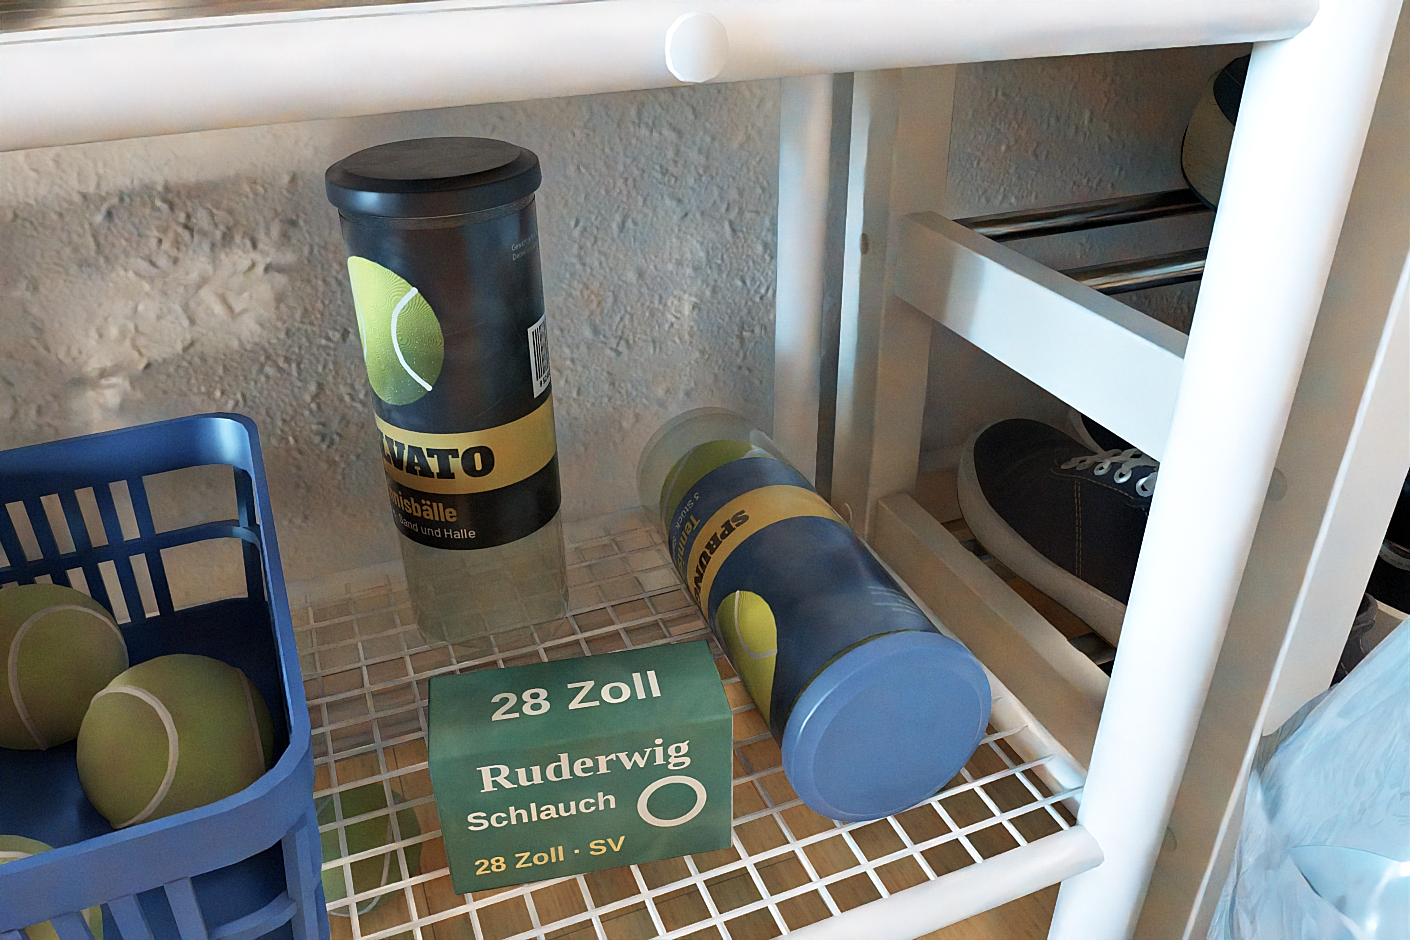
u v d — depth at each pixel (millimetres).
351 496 588
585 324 594
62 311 490
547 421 446
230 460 456
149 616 511
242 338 527
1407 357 316
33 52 161
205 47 169
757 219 603
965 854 580
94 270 487
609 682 370
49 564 446
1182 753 362
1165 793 370
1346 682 420
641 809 368
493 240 389
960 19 213
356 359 554
